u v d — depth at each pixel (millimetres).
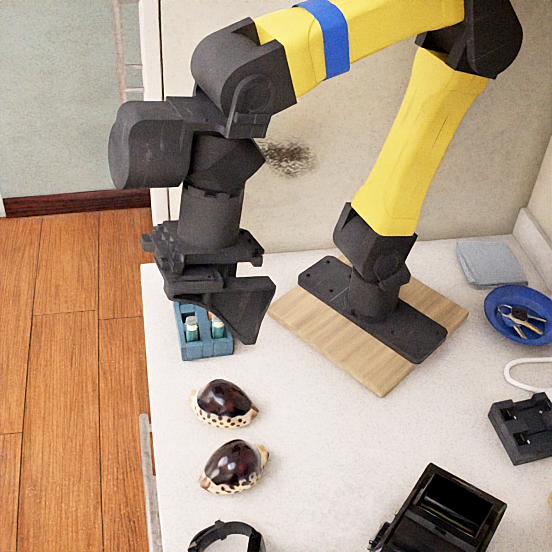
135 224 2360
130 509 1565
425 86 663
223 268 706
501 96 855
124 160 544
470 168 927
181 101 569
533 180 963
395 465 712
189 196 599
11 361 1874
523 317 872
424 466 713
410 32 585
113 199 2386
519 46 629
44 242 2263
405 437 740
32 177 2273
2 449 1658
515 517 669
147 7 698
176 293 584
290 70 543
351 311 843
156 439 721
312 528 653
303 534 648
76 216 2376
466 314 872
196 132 562
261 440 728
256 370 800
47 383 1826
